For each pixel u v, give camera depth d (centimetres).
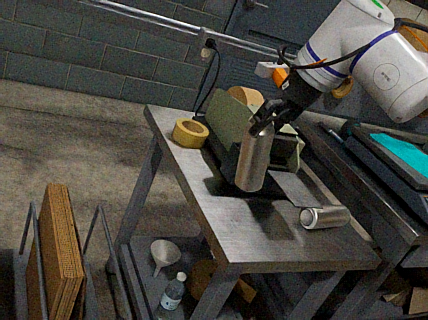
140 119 325.8
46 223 138.7
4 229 190.1
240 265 103.2
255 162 96.7
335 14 76.2
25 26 284.1
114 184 246.9
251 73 371.6
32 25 285.8
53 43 296.8
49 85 313.0
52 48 298.5
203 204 116.8
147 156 163.4
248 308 205.8
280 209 129.8
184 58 339.5
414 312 211.3
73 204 220.2
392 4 380.4
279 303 188.8
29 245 188.0
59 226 130.3
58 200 139.7
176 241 194.7
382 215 137.3
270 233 117.3
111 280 188.9
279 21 350.5
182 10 315.6
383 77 71.1
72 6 129.7
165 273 175.9
